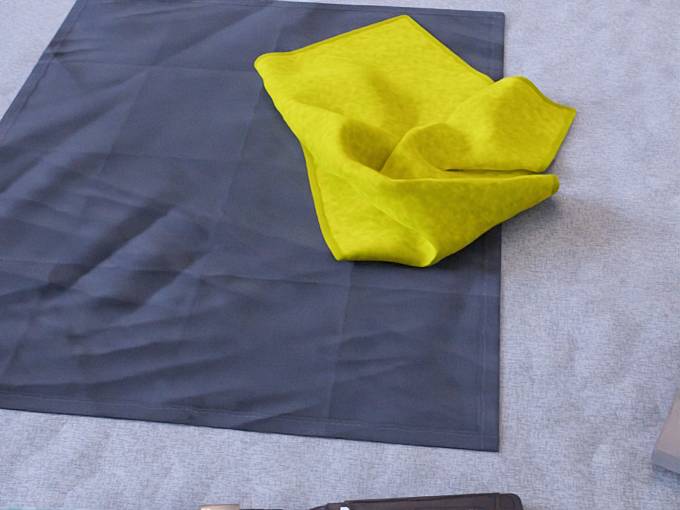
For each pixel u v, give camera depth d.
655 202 0.588
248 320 0.523
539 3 0.757
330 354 0.506
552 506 0.441
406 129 0.639
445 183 0.555
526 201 0.569
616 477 0.451
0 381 0.495
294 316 0.525
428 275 0.546
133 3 0.763
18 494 0.449
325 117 0.609
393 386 0.491
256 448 0.466
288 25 0.737
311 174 0.607
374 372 0.497
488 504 0.435
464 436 0.468
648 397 0.484
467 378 0.494
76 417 0.480
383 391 0.488
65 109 0.663
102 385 0.493
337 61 0.692
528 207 0.575
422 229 0.547
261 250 0.561
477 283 0.541
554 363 0.500
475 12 0.747
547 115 0.647
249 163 0.618
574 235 0.569
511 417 0.477
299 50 0.708
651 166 0.612
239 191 0.599
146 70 0.695
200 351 0.507
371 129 0.601
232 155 0.624
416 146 0.599
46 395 0.489
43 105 0.667
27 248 0.565
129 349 0.509
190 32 0.731
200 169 0.614
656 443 0.450
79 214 0.585
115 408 0.482
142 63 0.702
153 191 0.600
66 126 0.650
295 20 0.741
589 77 0.683
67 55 0.711
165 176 0.610
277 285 0.541
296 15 0.747
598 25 0.733
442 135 0.613
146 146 0.632
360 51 0.707
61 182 0.608
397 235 0.560
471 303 0.530
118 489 0.451
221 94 0.673
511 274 0.547
